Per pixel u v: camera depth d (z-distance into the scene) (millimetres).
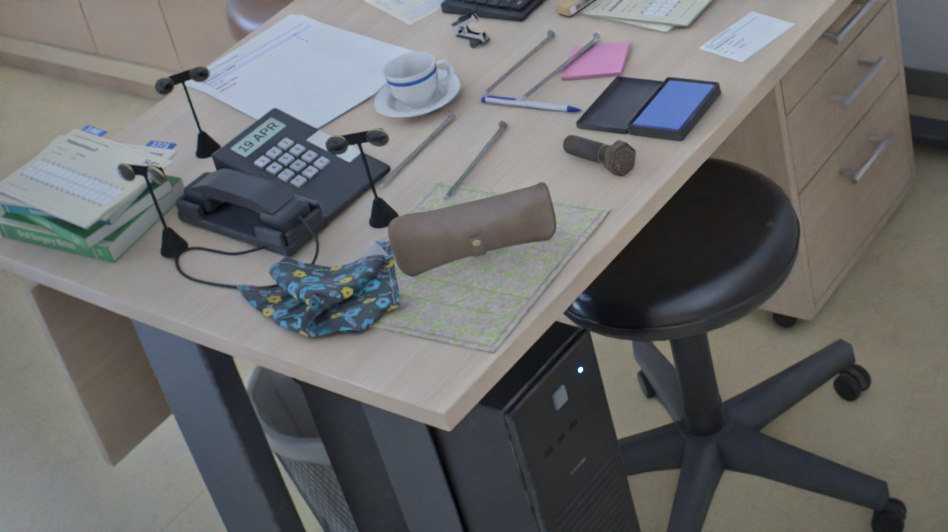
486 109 2138
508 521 1966
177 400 2121
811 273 2708
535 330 1752
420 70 2192
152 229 2043
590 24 2278
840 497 2355
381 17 2418
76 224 1964
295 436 2527
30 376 3090
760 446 2413
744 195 2295
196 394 2078
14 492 2795
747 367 2747
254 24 3111
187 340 2012
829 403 2631
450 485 1995
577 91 2132
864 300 2834
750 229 2226
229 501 2200
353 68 2296
